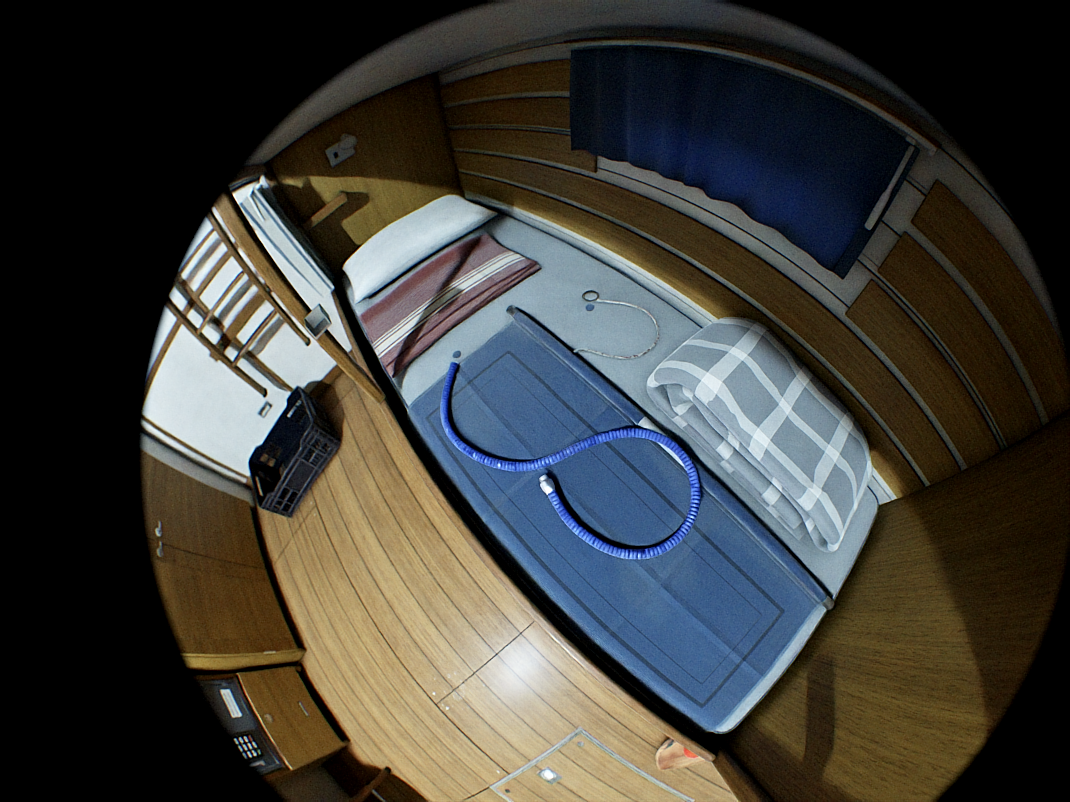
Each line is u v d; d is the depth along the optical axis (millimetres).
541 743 768
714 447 585
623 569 545
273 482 963
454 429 621
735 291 617
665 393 631
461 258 793
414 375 669
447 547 986
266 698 404
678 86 260
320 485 1025
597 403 647
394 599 907
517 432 624
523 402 646
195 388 440
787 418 532
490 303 746
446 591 936
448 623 898
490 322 723
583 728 799
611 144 452
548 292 760
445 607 917
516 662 871
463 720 775
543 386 660
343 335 1094
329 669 759
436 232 756
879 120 124
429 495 1043
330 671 757
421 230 736
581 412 642
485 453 607
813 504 474
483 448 610
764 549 556
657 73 254
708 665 486
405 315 712
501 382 662
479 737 756
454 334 710
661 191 530
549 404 646
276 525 938
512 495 581
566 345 700
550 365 676
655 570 546
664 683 472
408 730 726
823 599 505
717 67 190
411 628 878
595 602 522
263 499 811
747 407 516
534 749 757
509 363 679
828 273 414
